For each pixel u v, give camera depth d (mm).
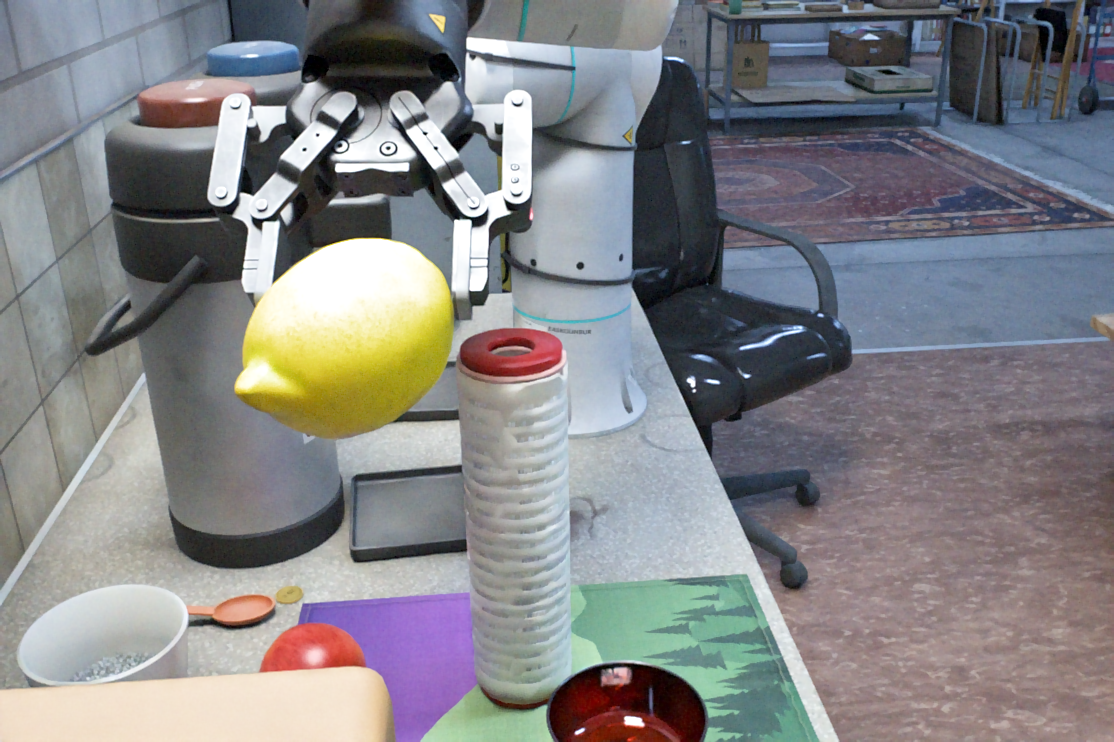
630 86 984
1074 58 9428
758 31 6966
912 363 3460
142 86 1312
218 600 838
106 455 1063
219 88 774
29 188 940
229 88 777
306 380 387
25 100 962
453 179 449
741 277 4271
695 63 9268
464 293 427
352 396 393
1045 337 3644
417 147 452
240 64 974
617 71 966
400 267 410
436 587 849
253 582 860
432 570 871
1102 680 2056
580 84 954
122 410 1150
